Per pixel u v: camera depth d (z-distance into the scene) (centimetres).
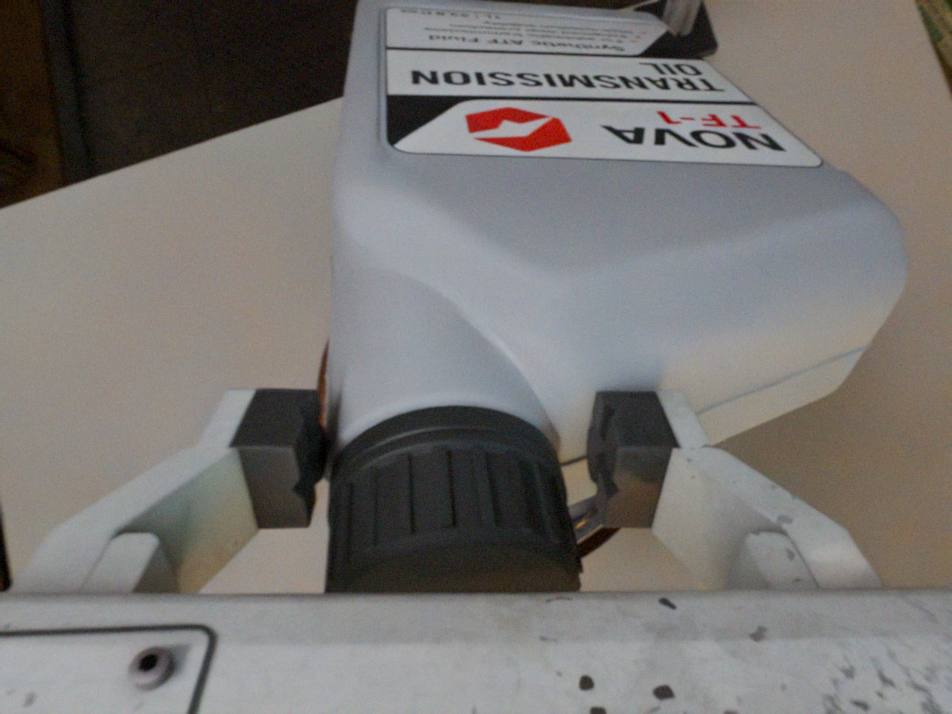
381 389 10.0
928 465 48.4
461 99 17.2
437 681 5.1
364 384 10.3
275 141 58.3
